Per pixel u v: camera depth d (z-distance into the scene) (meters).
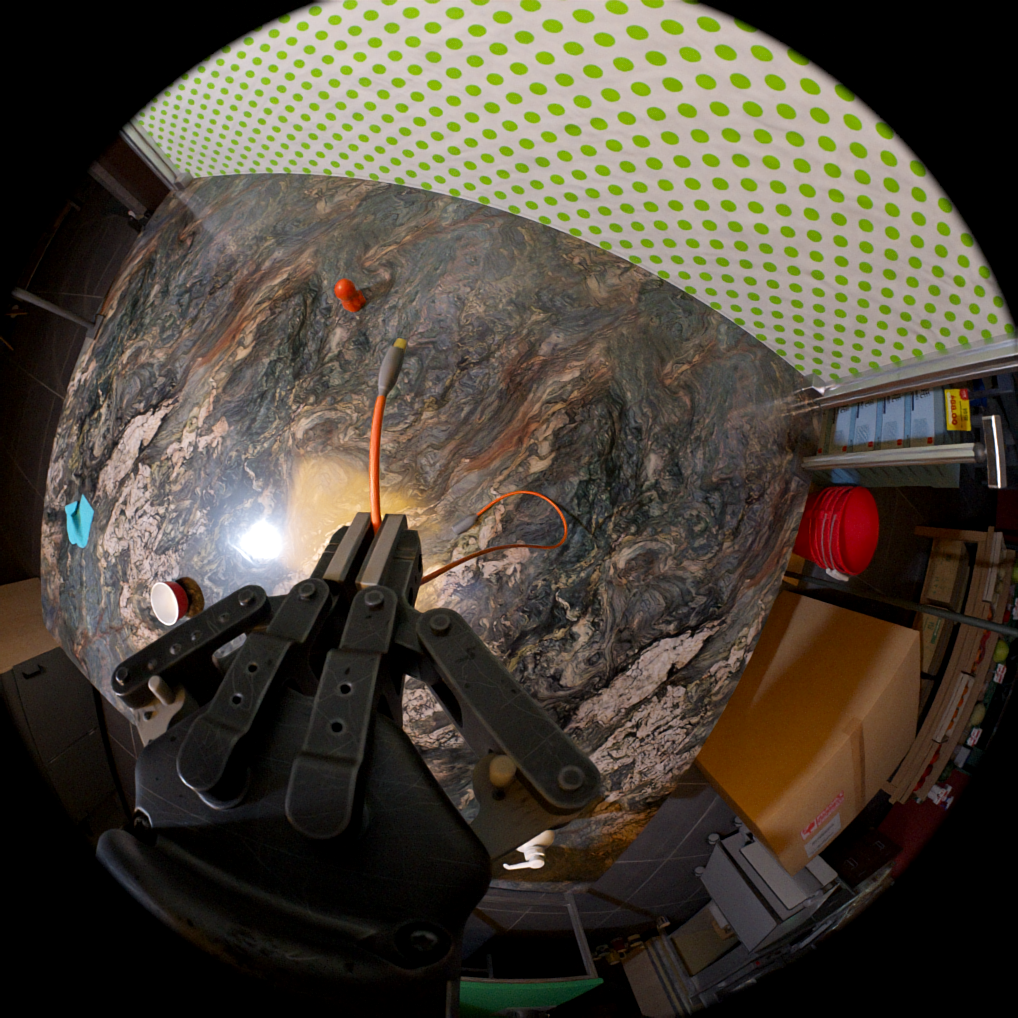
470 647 0.088
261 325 0.536
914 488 1.543
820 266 0.352
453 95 0.308
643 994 0.962
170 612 0.513
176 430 0.526
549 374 0.581
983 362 0.190
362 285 0.550
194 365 0.525
